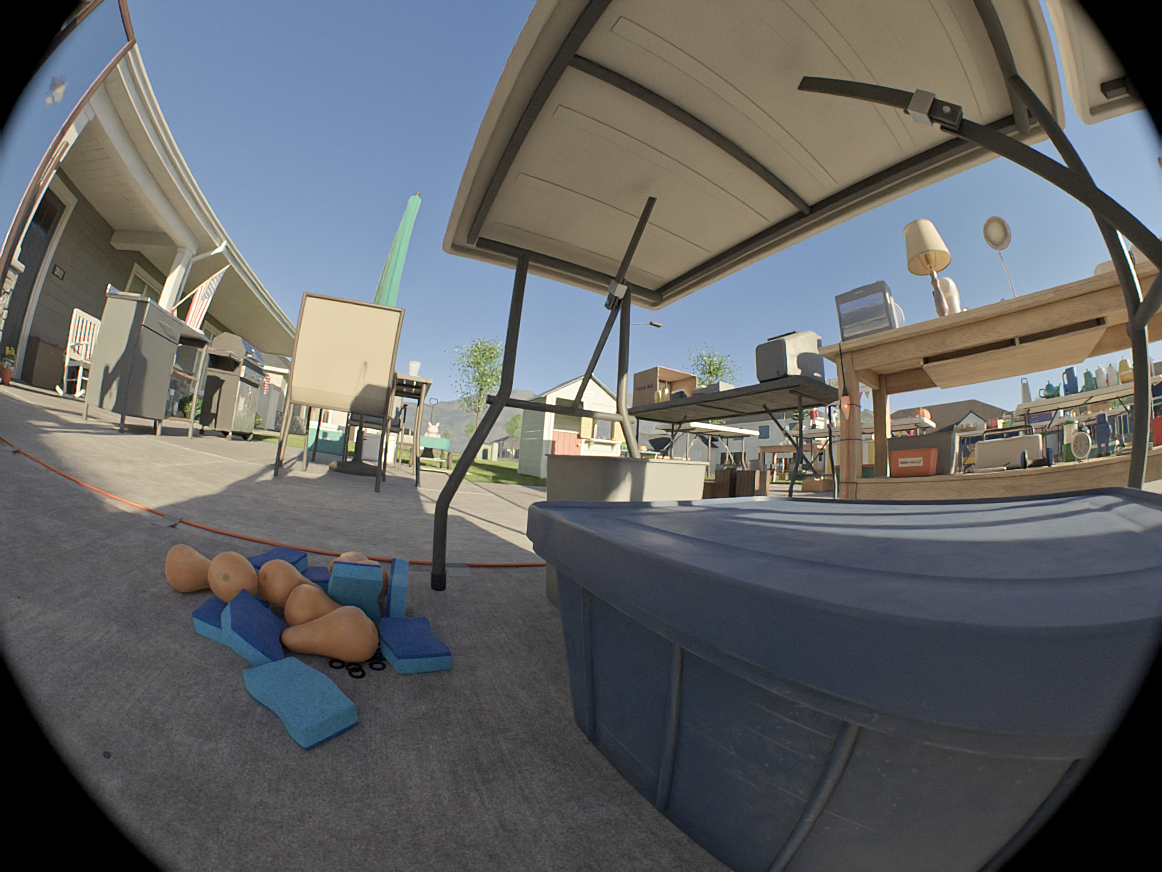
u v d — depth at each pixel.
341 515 0.982
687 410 2.790
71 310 1.440
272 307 6.298
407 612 0.449
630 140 0.450
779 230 0.579
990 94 0.138
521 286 0.718
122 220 1.970
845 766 0.058
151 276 3.464
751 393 1.985
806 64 0.258
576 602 0.251
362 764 0.143
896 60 0.191
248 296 5.465
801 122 0.350
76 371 1.688
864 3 0.142
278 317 6.808
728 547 0.188
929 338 1.072
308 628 0.269
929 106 0.144
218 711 0.113
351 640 0.272
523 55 0.302
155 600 0.184
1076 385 0.988
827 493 3.398
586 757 0.204
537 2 0.230
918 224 1.077
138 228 2.323
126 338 1.052
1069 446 0.561
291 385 1.466
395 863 0.063
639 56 0.307
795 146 0.394
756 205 0.548
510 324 0.701
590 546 0.196
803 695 0.074
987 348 0.881
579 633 0.245
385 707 0.225
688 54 0.293
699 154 0.459
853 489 1.327
